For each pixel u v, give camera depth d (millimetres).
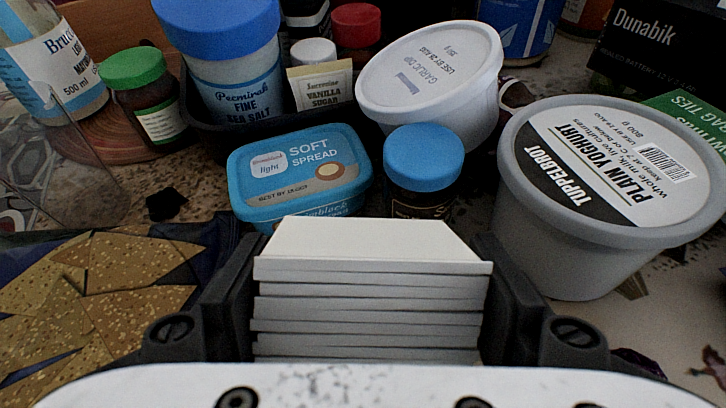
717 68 278
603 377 51
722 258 270
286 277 99
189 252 292
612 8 320
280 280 100
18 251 283
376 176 350
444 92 251
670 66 303
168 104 357
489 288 102
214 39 269
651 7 296
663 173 208
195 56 285
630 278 266
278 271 99
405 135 252
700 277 261
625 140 227
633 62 325
